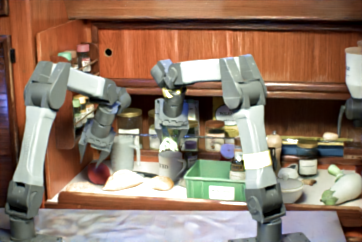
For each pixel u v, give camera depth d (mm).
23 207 1776
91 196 2136
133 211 2005
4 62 2107
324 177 2355
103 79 1998
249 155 1735
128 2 2300
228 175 2276
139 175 2393
